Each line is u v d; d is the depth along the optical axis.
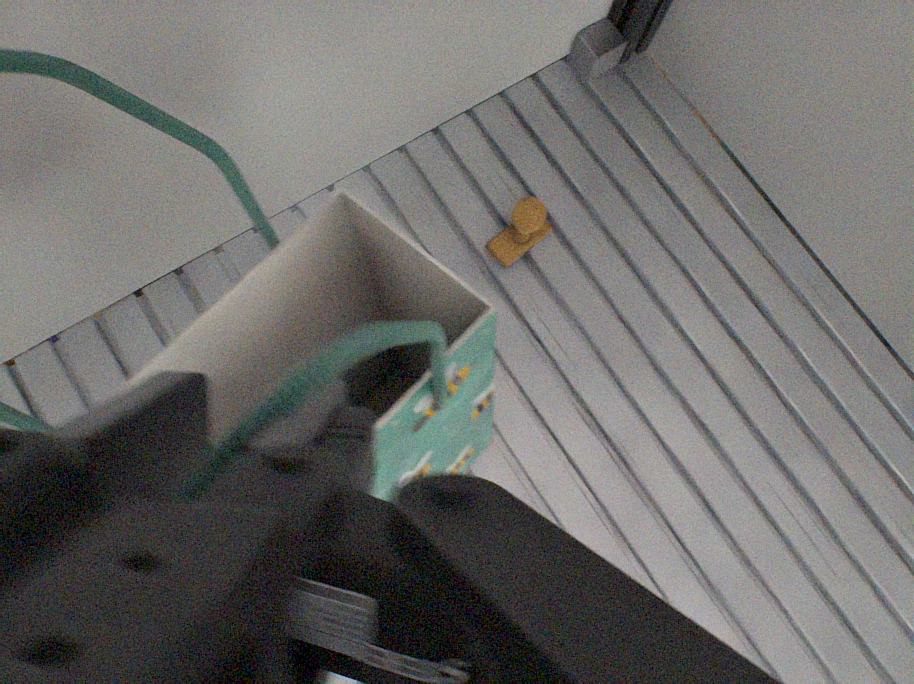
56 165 0.438
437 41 0.563
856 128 0.566
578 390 0.631
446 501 0.065
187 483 0.090
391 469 0.223
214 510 0.051
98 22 0.367
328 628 0.068
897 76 0.513
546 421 0.622
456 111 0.688
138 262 0.591
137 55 0.400
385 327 0.110
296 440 0.084
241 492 0.066
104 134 0.439
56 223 0.486
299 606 0.069
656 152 0.700
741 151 0.692
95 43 0.377
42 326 0.591
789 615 0.593
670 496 0.611
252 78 0.473
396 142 0.672
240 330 0.221
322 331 0.266
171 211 0.554
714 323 0.656
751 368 0.646
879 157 0.562
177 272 1.430
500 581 0.052
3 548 0.072
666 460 0.619
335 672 0.069
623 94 0.715
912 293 0.606
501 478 0.606
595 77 0.718
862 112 0.553
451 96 0.656
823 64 0.560
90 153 0.446
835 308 0.667
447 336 0.252
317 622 0.068
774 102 0.624
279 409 0.092
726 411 0.634
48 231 0.489
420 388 0.190
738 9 0.603
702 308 0.659
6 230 0.464
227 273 0.641
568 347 0.641
